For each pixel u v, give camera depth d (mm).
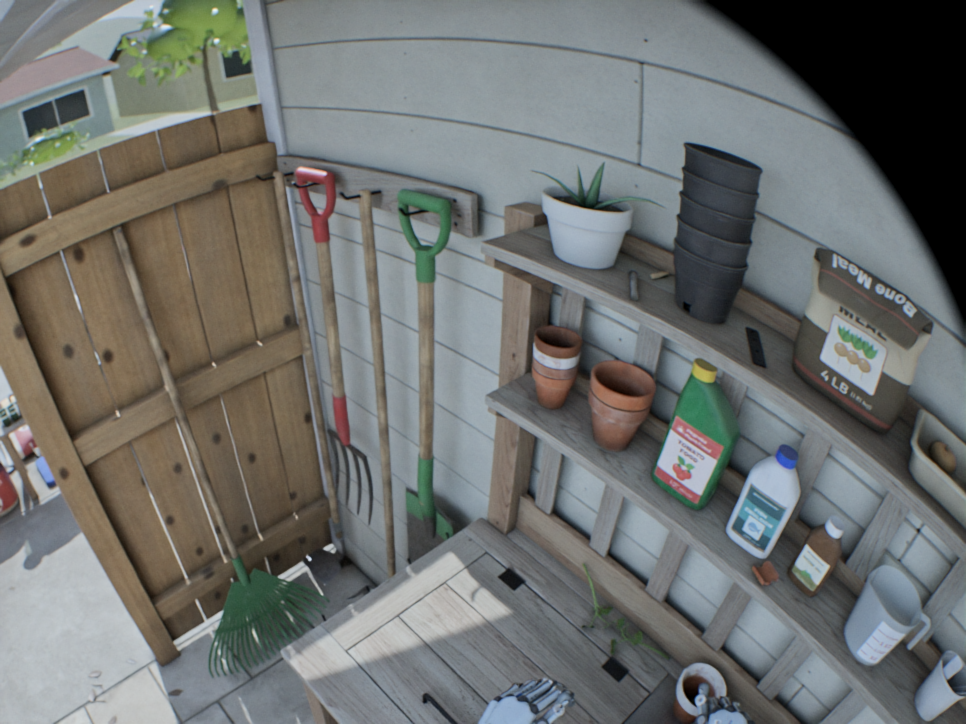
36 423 1409
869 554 609
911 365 377
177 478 1868
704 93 483
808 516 730
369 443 1862
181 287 1476
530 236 788
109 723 2140
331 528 2466
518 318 972
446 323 1260
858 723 756
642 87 557
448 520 1537
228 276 1538
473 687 1136
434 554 1353
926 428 432
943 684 458
